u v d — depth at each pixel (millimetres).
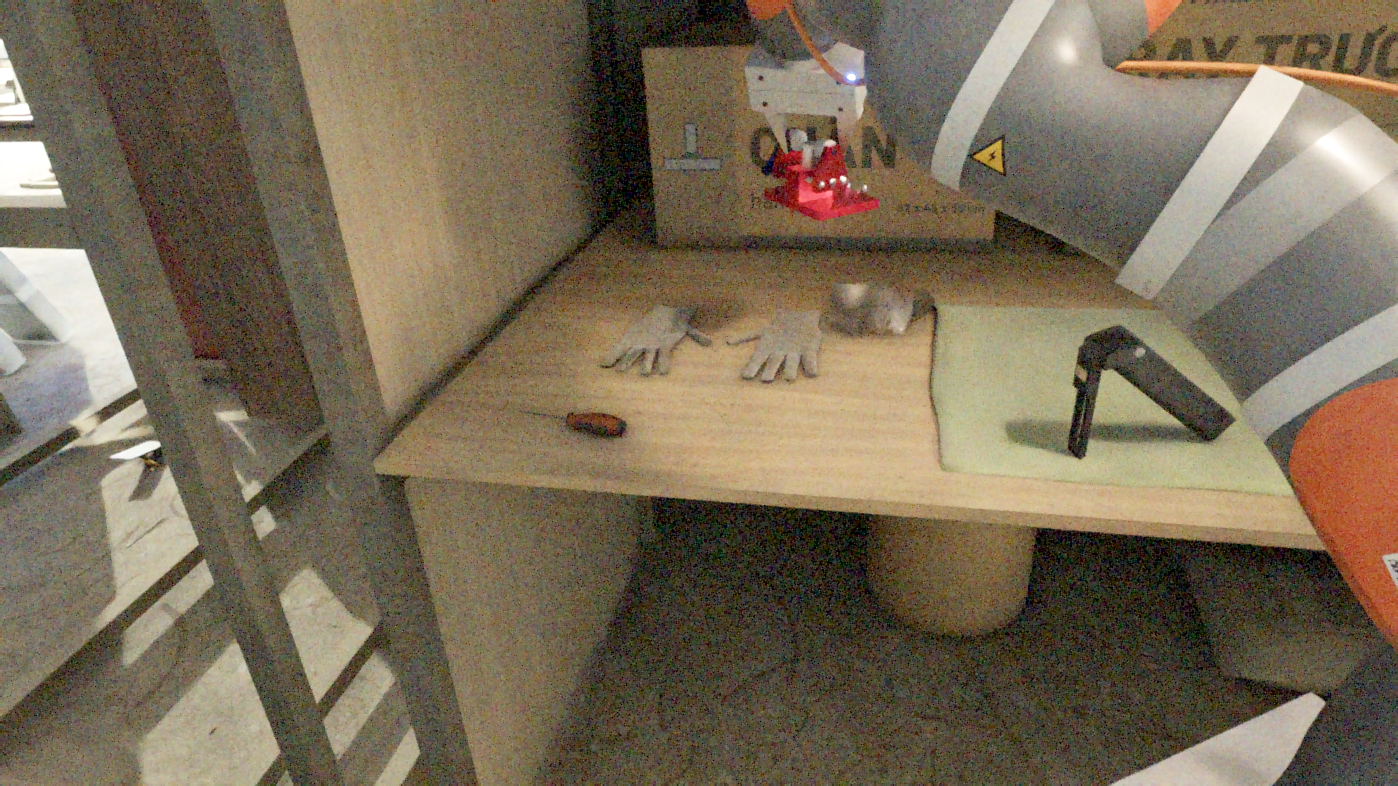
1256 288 445
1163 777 742
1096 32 498
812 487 944
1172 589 2100
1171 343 1201
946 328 1273
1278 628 1818
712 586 2201
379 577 1134
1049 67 485
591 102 1818
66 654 1988
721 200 1628
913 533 1919
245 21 822
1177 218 458
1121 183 472
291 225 915
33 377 3562
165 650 2104
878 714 1818
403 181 1147
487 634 1465
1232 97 457
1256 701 1794
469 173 1321
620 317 1393
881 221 1582
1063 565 2198
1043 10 481
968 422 1043
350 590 2264
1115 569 2174
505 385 1202
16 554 2485
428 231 1214
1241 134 442
